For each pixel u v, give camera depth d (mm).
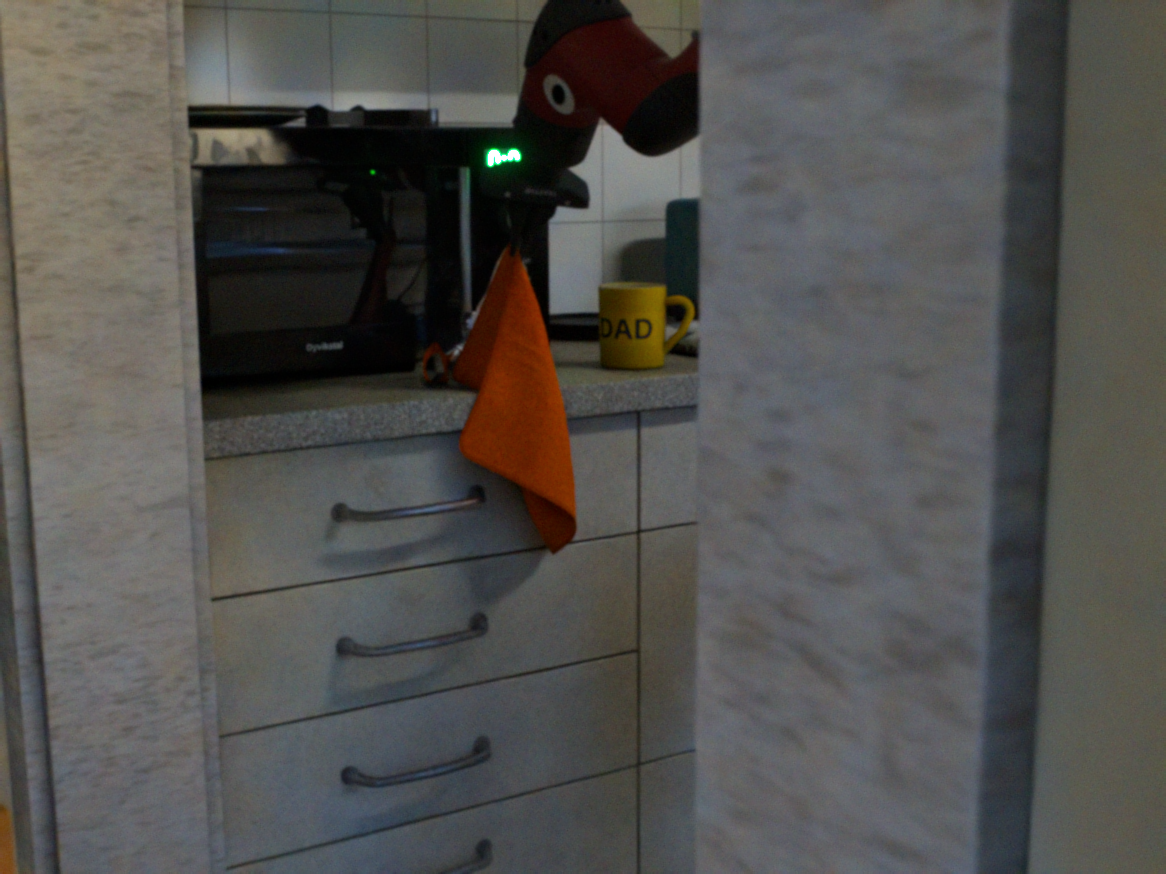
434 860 1709
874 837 350
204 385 1711
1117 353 301
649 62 1394
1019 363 309
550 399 1646
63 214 1125
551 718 1766
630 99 1392
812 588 360
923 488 325
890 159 324
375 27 2159
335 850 1640
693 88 1366
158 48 1144
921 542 328
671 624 1841
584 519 1751
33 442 1137
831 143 339
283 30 2088
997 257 302
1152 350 294
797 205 351
